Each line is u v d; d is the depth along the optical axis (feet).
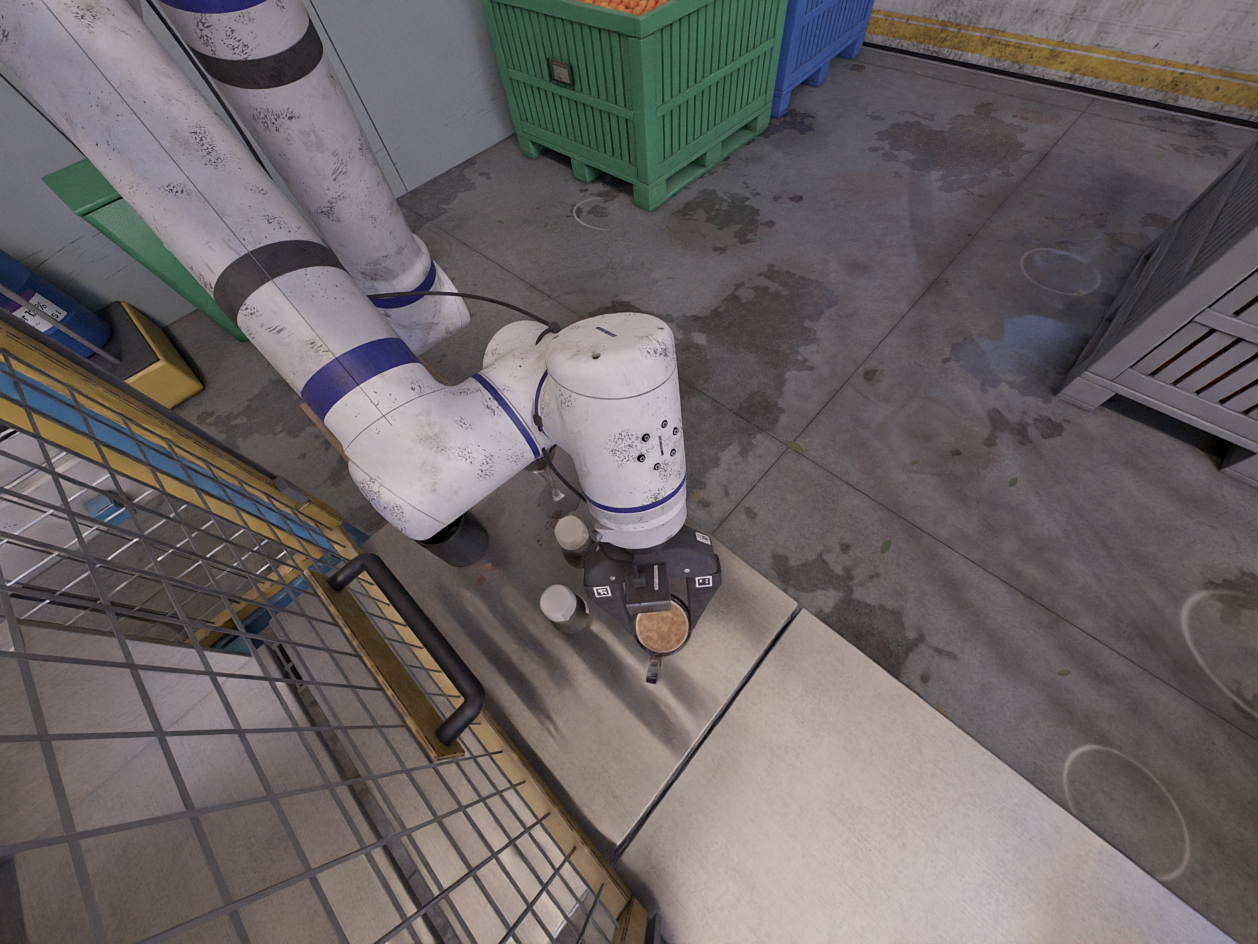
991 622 4.183
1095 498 4.695
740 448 5.329
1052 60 8.683
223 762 1.955
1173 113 8.118
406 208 8.533
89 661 0.690
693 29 6.388
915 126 8.589
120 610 0.817
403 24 7.359
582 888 1.657
